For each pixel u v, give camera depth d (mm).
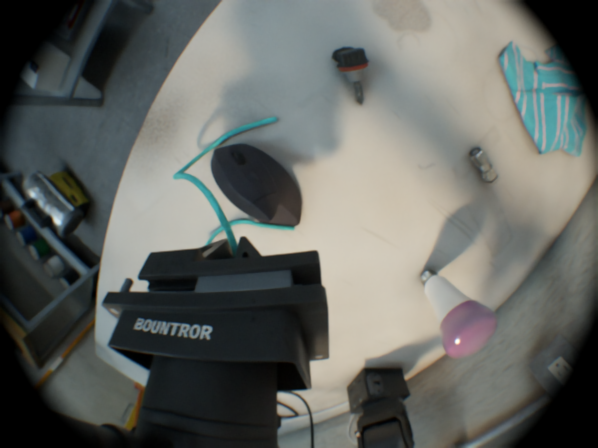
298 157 231
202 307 72
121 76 901
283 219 242
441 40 172
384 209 251
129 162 231
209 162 233
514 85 171
